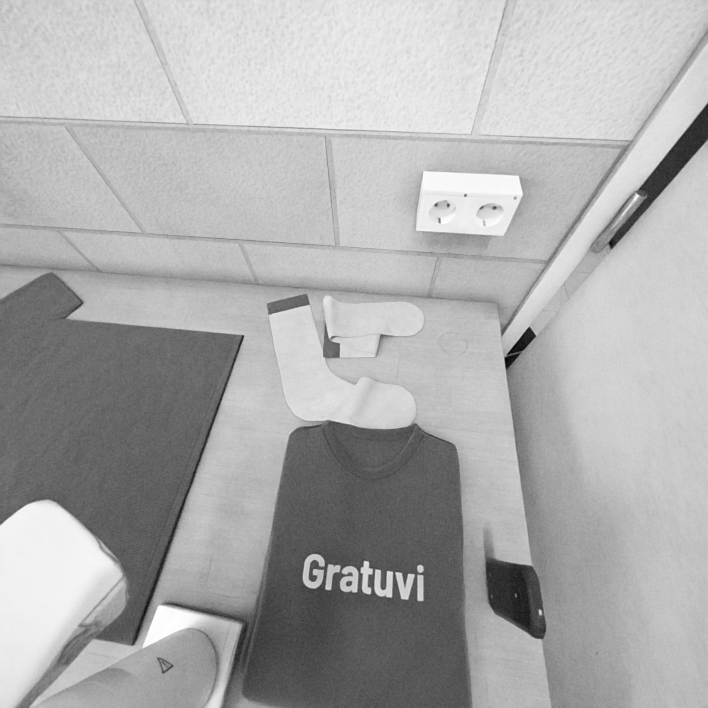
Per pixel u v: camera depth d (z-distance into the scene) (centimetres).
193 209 56.7
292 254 63.3
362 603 40.5
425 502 45.9
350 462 49.2
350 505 45.5
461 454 52.4
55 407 57.5
